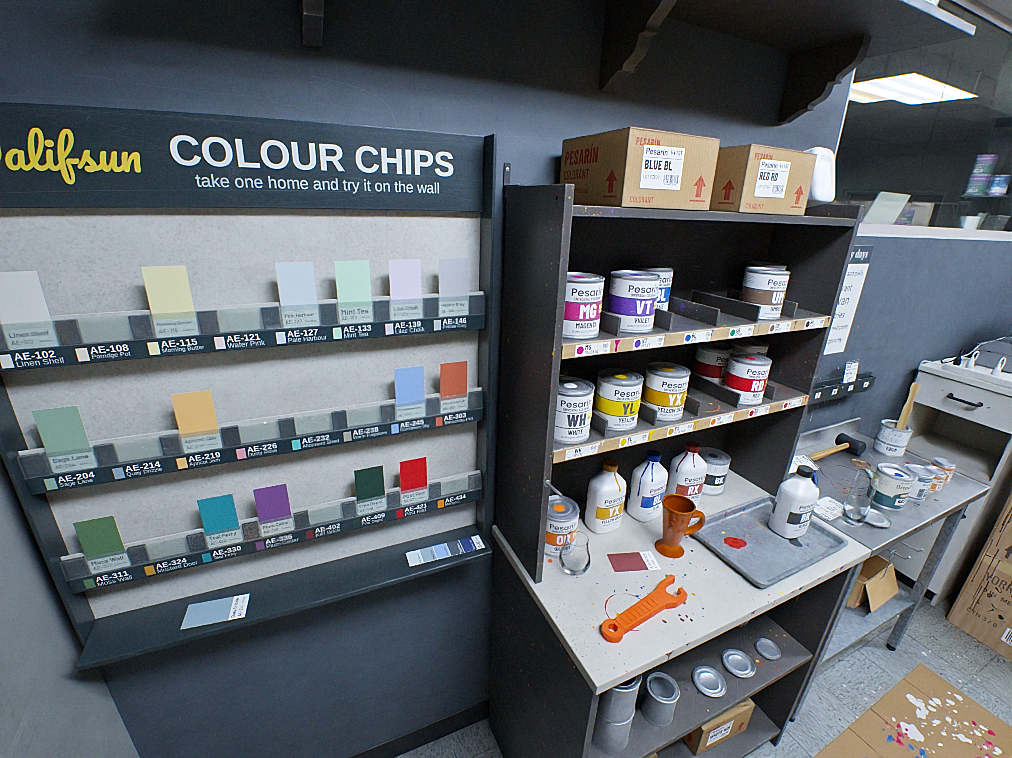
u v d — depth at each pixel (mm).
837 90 1334
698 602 1063
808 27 1037
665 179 867
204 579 1016
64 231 720
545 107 992
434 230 971
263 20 745
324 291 921
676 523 1163
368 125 864
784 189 1007
